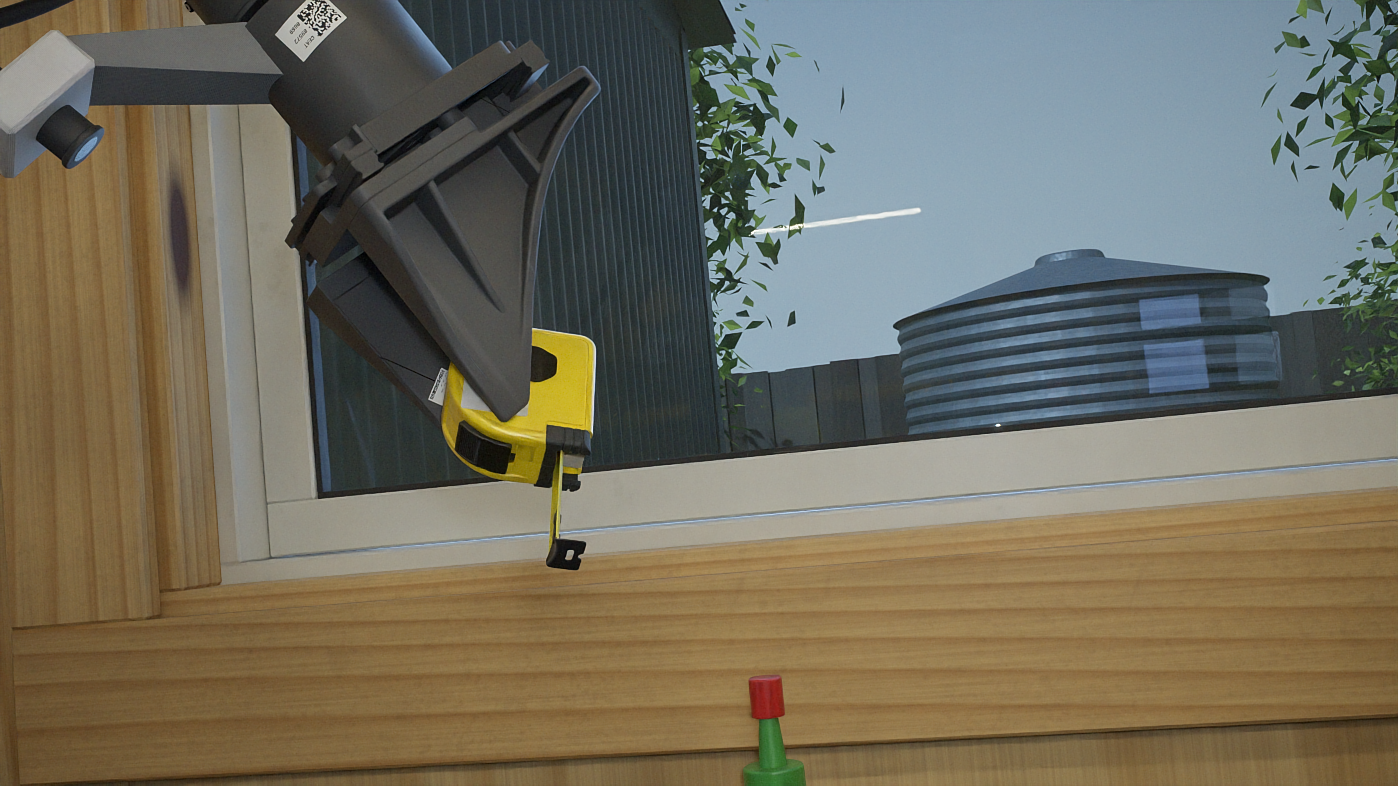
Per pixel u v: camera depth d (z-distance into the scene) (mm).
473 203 438
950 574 655
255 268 845
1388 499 630
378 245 411
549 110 460
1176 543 633
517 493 801
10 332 776
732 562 696
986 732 648
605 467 794
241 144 852
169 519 767
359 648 720
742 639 676
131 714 748
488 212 440
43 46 397
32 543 766
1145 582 635
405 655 714
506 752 700
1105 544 642
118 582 753
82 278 767
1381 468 670
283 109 448
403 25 447
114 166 767
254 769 730
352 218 411
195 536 781
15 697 764
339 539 824
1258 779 638
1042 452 736
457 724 706
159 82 425
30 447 770
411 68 441
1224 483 685
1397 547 612
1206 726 628
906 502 772
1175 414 726
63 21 778
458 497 808
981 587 651
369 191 403
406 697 713
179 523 767
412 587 733
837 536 686
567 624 696
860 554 682
